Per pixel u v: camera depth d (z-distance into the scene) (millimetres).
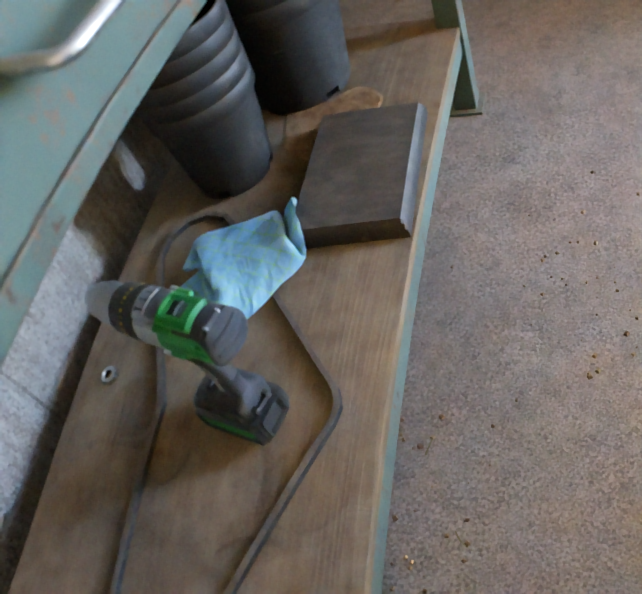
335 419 769
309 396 793
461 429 993
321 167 963
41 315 796
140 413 778
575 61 1462
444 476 954
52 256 270
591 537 909
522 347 1068
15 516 728
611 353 1062
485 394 1024
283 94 1039
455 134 1335
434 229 1199
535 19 1560
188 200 979
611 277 1139
